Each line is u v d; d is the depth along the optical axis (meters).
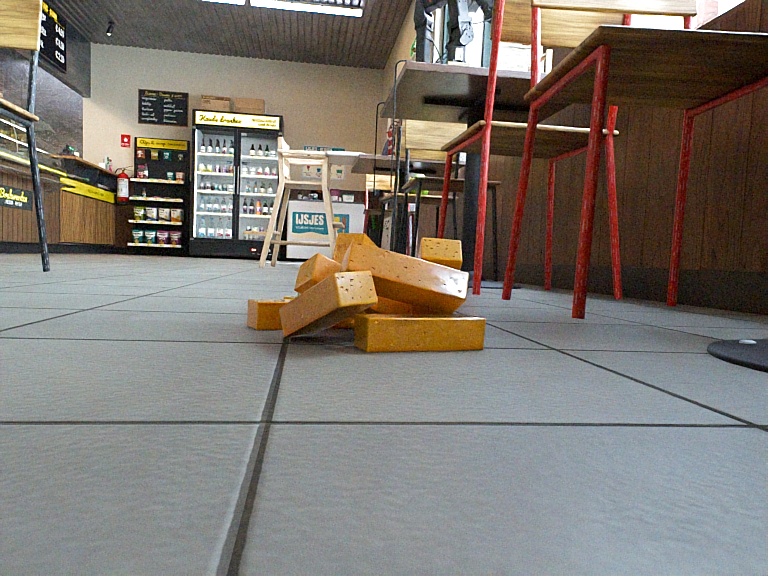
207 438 0.300
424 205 5.451
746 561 0.197
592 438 0.328
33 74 1.778
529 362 0.573
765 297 1.374
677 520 0.226
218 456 0.274
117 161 8.545
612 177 1.621
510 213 3.118
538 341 0.733
